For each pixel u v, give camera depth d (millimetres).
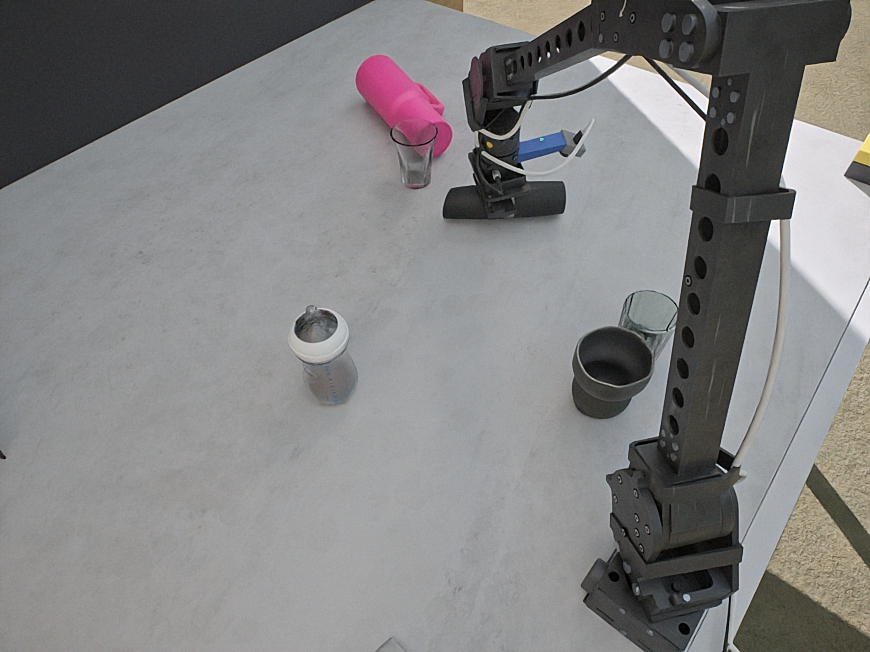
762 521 625
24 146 1052
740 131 307
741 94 301
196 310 847
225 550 623
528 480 662
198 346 804
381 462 683
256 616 580
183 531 638
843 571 1260
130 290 878
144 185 1045
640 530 469
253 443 705
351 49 1353
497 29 1392
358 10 1491
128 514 653
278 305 847
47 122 1062
